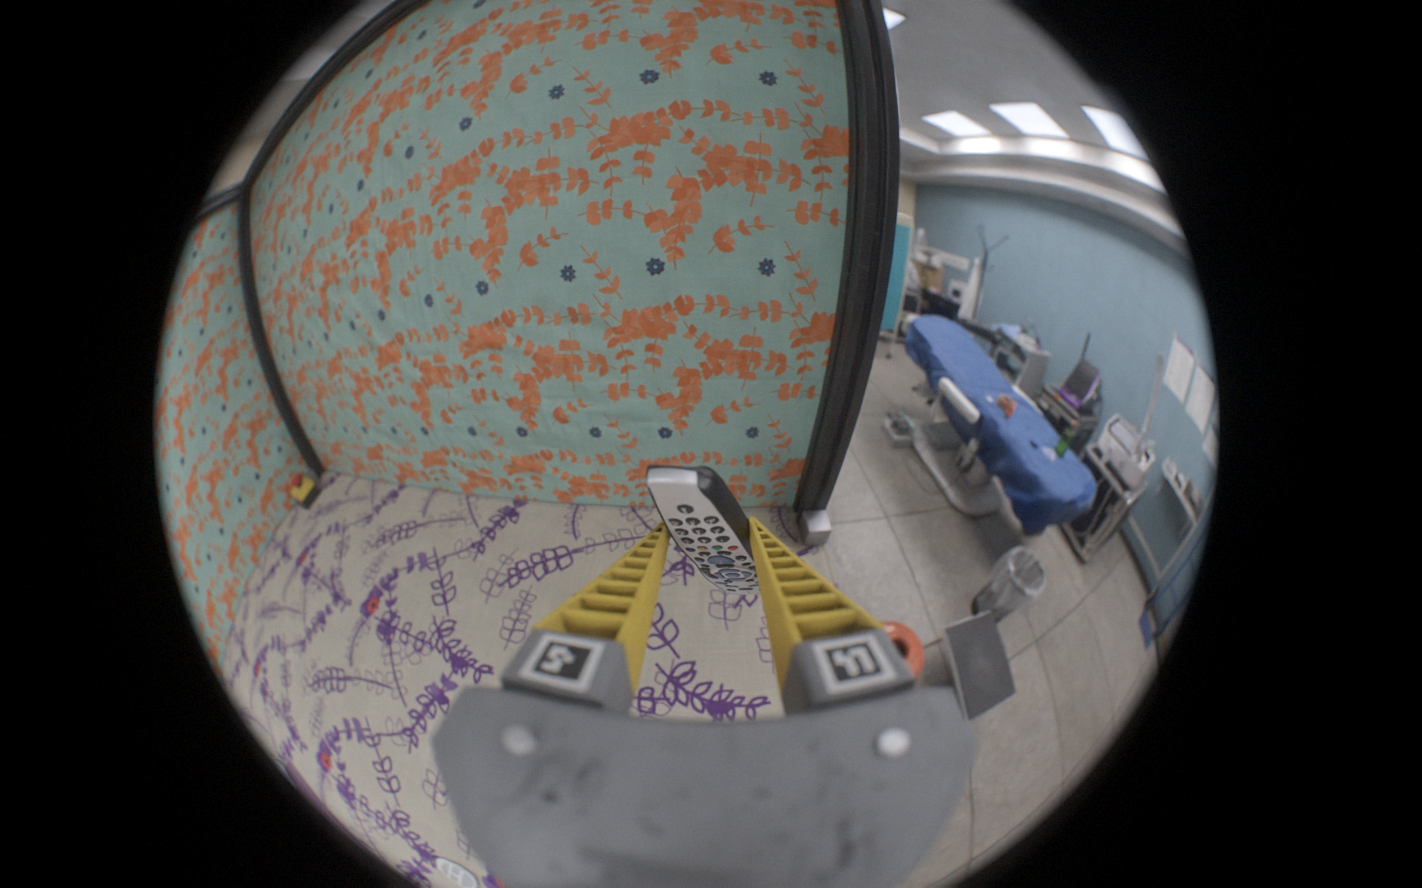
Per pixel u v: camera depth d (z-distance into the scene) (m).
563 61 0.172
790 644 0.076
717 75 0.191
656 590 0.133
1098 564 0.789
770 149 0.237
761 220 0.281
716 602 0.382
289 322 0.300
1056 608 0.769
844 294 0.305
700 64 0.183
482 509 0.503
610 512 0.510
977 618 0.789
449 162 0.224
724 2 0.127
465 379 0.390
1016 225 1.879
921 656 0.792
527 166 0.243
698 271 0.314
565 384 0.393
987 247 2.475
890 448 2.014
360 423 0.443
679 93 0.205
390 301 0.316
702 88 0.201
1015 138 1.019
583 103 0.207
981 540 1.296
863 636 0.071
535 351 0.368
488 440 0.450
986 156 1.588
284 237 0.196
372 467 0.515
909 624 1.034
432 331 0.347
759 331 0.349
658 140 0.236
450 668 0.270
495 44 0.138
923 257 3.598
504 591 0.380
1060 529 1.158
